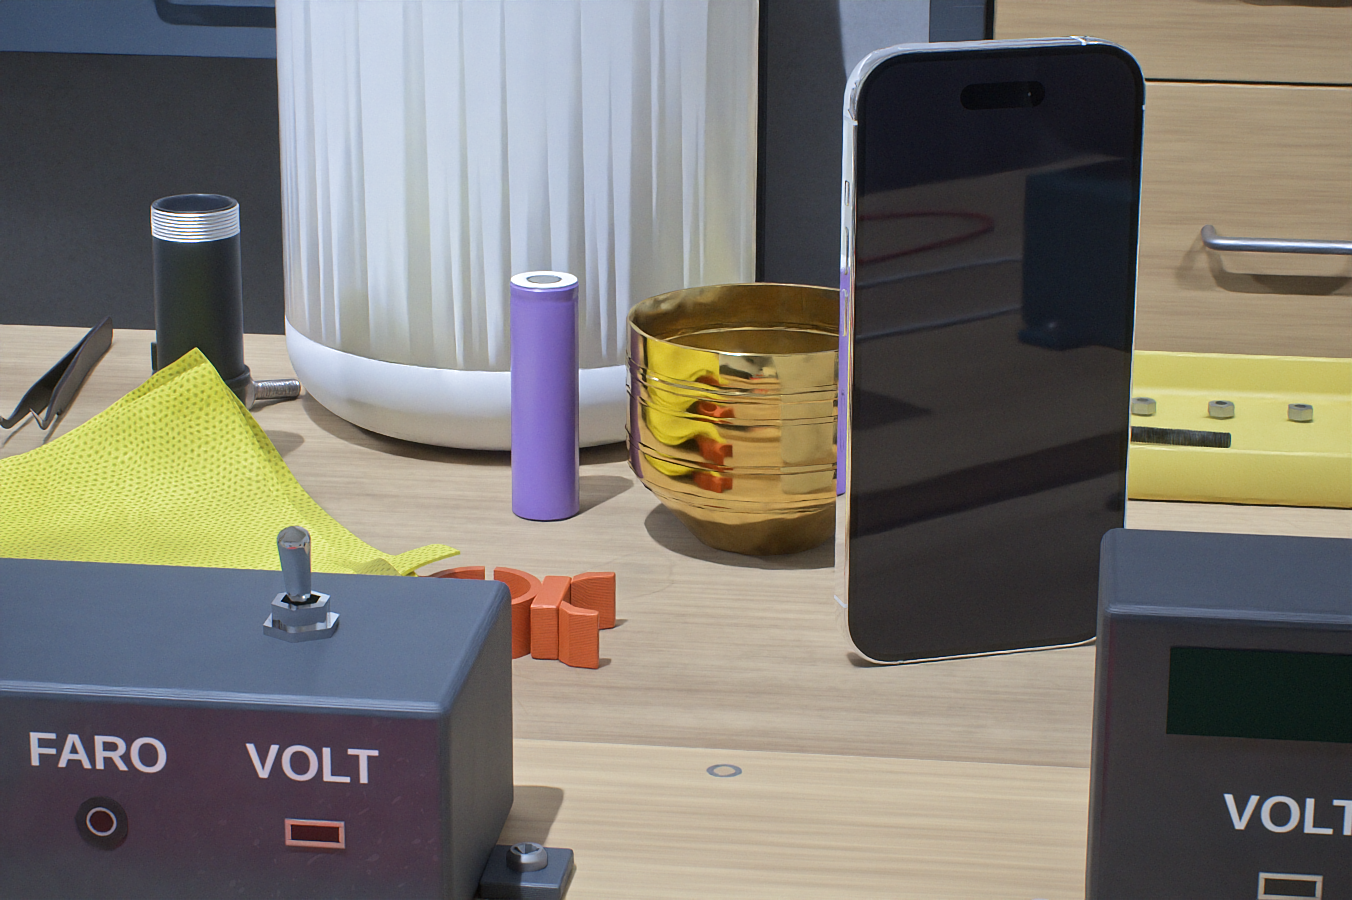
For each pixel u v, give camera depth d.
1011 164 0.746
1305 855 0.570
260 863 0.596
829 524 0.845
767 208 2.670
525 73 0.880
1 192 2.747
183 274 0.885
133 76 2.703
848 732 0.734
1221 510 0.887
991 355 0.758
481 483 0.907
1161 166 2.048
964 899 0.623
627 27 0.885
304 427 0.957
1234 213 2.051
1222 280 2.065
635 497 0.896
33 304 2.773
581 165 0.891
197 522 0.859
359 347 0.918
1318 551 0.589
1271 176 2.042
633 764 0.685
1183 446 0.889
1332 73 2.018
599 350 0.908
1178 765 0.568
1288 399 0.977
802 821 0.657
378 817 0.590
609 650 0.783
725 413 0.821
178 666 0.600
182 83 2.700
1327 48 2.014
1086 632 0.786
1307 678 0.560
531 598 0.777
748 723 0.739
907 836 0.651
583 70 0.883
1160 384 0.983
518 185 0.889
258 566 0.825
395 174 0.896
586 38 0.881
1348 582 0.573
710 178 0.917
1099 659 0.567
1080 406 0.768
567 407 0.868
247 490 0.875
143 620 0.623
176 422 0.887
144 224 2.740
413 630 0.619
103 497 0.875
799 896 0.624
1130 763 0.569
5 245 2.761
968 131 0.741
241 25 2.073
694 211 0.915
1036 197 0.750
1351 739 0.562
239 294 0.896
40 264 2.762
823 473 0.827
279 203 2.720
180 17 2.076
